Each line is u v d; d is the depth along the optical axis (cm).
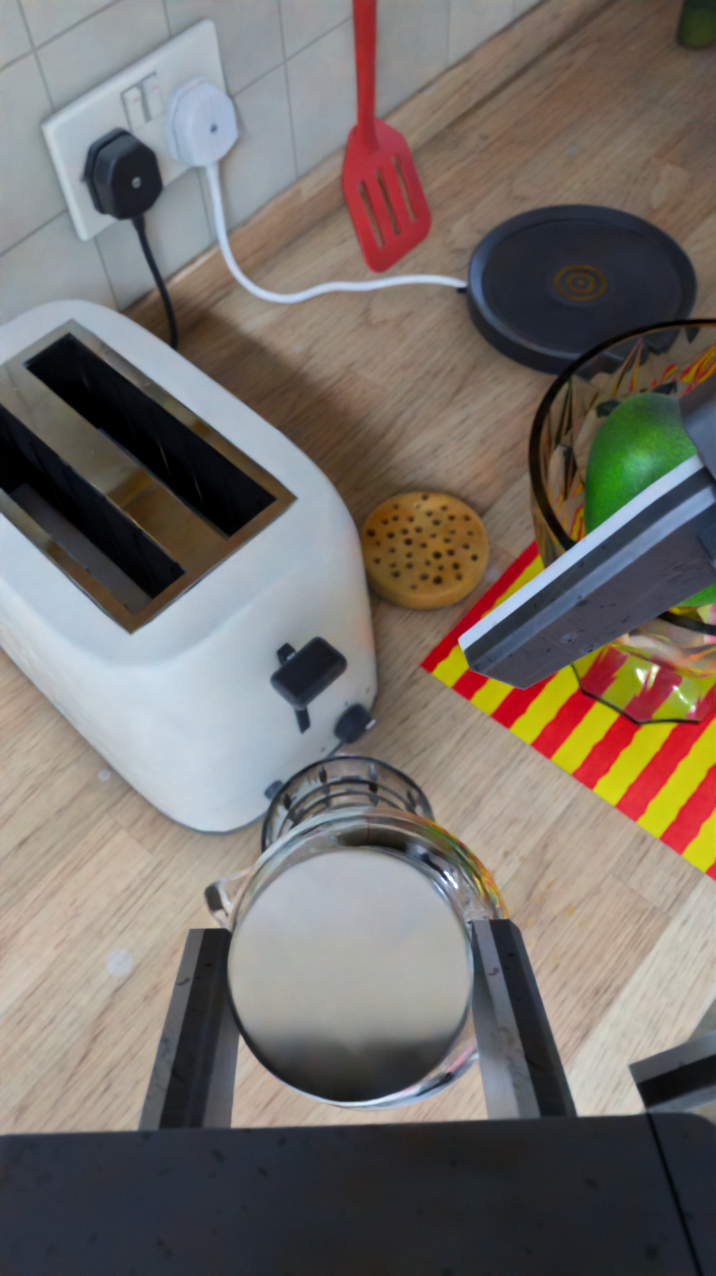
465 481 70.5
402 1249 10.8
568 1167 11.7
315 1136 12.2
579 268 78.6
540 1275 10.5
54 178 62.2
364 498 70.2
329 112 78.7
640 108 91.4
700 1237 10.8
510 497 69.6
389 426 73.4
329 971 16.9
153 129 64.9
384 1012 16.6
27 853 58.3
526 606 19.0
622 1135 12.1
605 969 53.5
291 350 77.8
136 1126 50.7
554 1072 14.6
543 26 94.0
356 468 71.5
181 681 43.0
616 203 84.8
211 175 69.2
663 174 86.4
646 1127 12.2
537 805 58.3
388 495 70.2
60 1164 11.9
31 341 52.7
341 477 71.2
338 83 77.5
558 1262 10.6
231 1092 17.2
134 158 62.2
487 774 59.4
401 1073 16.4
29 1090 51.8
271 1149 12.1
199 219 74.3
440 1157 11.9
